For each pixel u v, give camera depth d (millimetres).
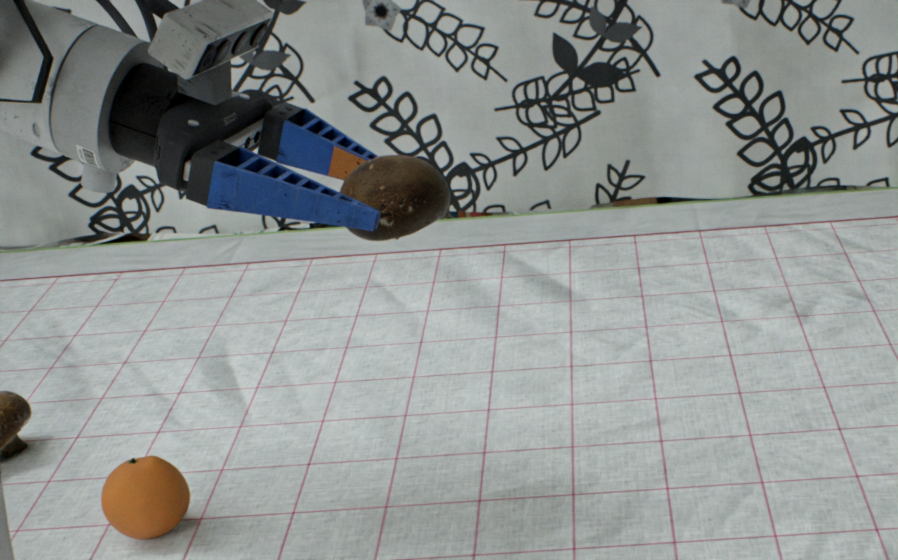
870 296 1095
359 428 962
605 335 1067
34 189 1332
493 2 1242
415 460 916
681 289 1135
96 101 736
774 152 1313
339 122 1308
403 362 1052
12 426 936
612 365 1020
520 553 809
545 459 905
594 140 1308
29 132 759
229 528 858
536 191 1327
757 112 1290
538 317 1107
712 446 903
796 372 988
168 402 1021
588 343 1057
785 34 1262
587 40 1263
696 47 1260
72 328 1160
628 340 1056
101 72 736
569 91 1282
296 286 1205
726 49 1257
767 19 1252
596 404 968
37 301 1220
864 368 985
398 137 1322
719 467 879
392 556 817
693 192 1330
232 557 829
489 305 1136
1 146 1307
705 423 931
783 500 839
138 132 750
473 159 1318
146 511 826
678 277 1158
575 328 1083
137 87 747
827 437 902
